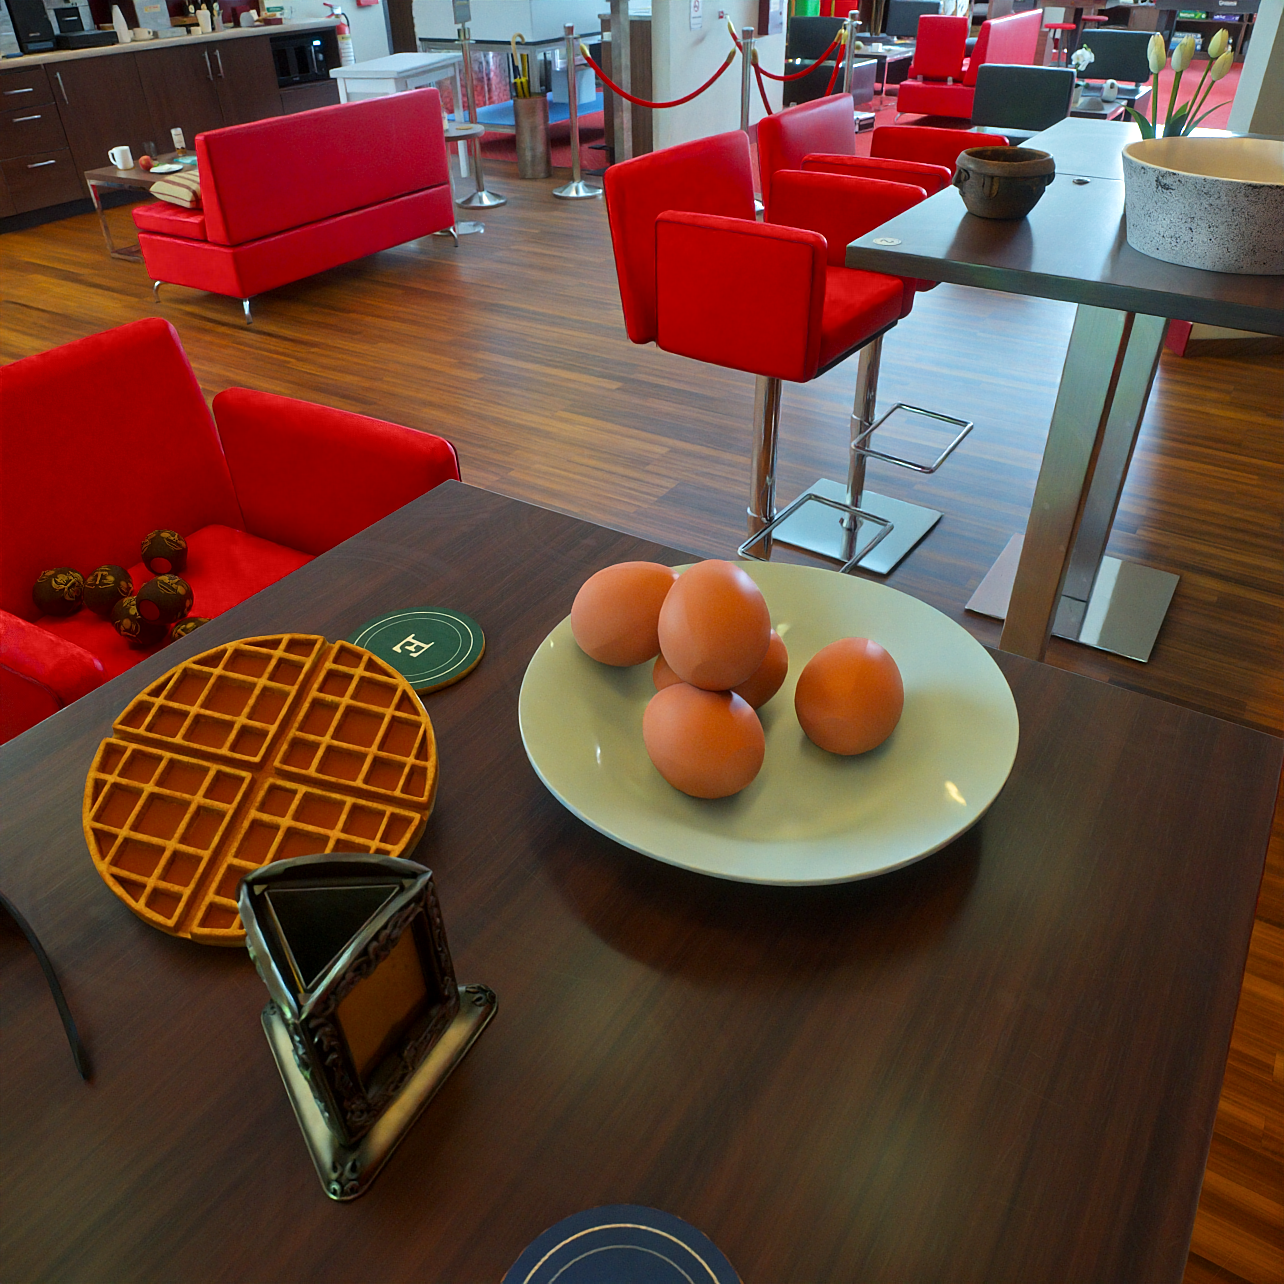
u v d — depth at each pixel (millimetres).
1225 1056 420
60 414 1051
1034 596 1881
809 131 2325
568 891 500
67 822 543
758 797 537
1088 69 7048
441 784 563
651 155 1860
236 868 484
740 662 502
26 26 5739
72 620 1047
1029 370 3821
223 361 4071
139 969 466
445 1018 423
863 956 465
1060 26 10609
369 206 4832
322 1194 381
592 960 466
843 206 1995
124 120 6263
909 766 542
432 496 841
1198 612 2503
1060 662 2349
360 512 1088
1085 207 1610
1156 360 2157
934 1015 439
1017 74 5297
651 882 503
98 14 6480
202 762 513
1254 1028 1573
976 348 4019
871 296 1895
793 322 1725
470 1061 426
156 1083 419
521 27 6750
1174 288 1262
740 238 1705
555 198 6285
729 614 499
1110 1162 385
